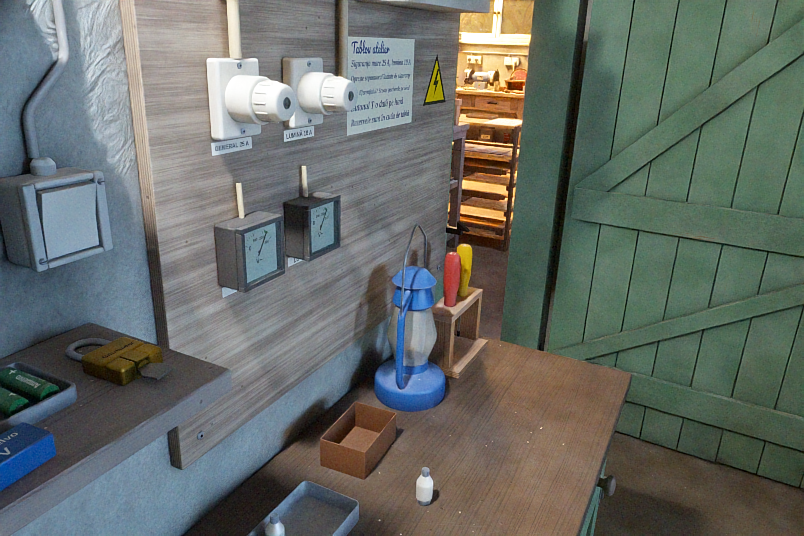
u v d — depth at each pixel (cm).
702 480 208.9
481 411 100.6
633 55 192.4
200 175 63.2
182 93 59.2
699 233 195.5
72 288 54.7
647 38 189.1
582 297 223.0
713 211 191.7
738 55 178.8
